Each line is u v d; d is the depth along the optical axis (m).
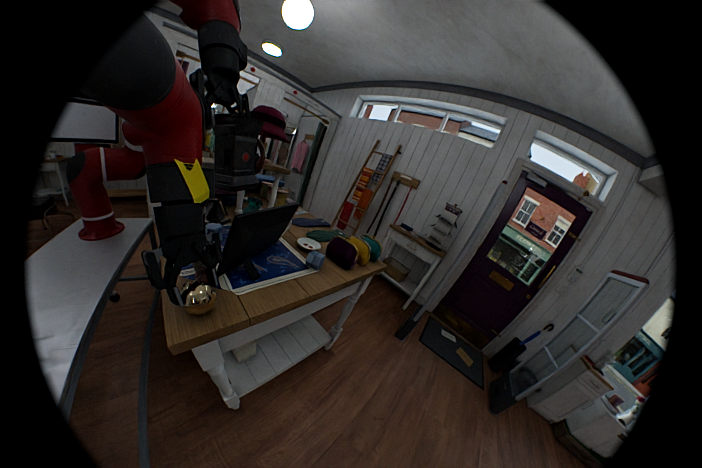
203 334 0.223
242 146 0.240
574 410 0.696
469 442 0.716
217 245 0.269
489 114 1.213
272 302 0.355
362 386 0.957
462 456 0.629
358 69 1.647
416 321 1.360
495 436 0.757
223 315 0.272
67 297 0.159
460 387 1.142
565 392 0.793
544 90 0.655
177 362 0.601
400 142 1.914
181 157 0.145
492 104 1.139
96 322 0.201
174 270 0.183
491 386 1.185
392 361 1.216
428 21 0.644
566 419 0.760
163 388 0.469
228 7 0.101
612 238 0.681
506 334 1.473
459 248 1.746
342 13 0.769
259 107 0.504
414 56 1.101
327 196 2.865
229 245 0.297
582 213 0.855
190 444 0.362
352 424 0.725
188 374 0.590
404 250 2.183
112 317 0.519
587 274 0.884
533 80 0.648
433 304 2.021
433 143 1.671
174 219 0.166
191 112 0.121
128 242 0.416
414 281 2.164
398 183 2.002
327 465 0.511
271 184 0.995
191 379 0.580
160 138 0.113
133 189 1.422
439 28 0.670
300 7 0.528
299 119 2.934
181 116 0.109
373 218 2.389
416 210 1.989
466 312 1.784
